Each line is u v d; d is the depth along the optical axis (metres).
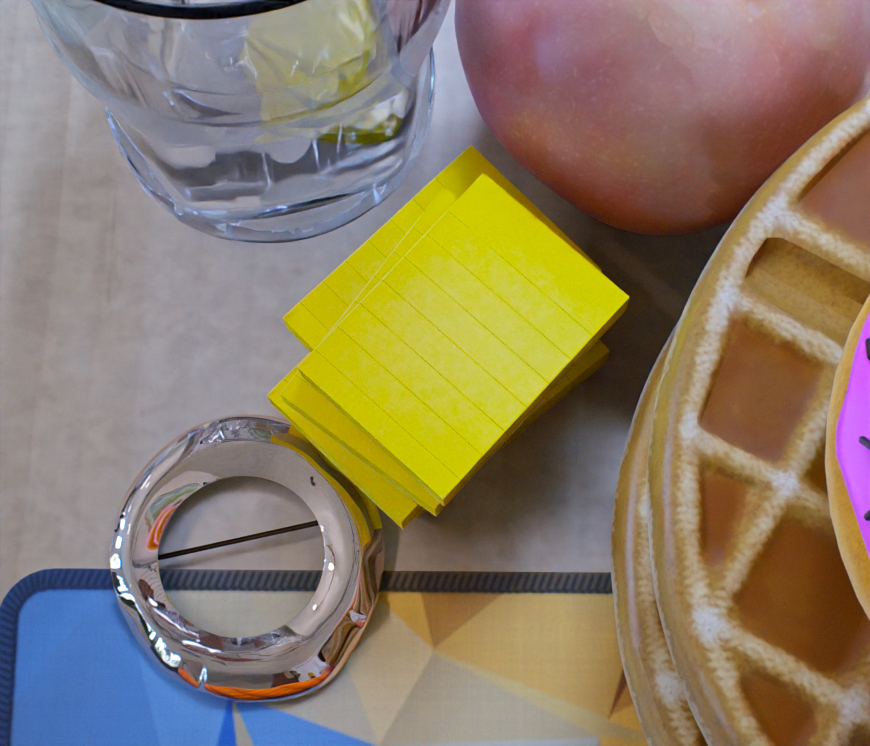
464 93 0.434
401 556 0.407
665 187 0.377
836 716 0.322
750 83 0.364
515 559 0.407
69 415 0.415
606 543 0.408
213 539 0.408
